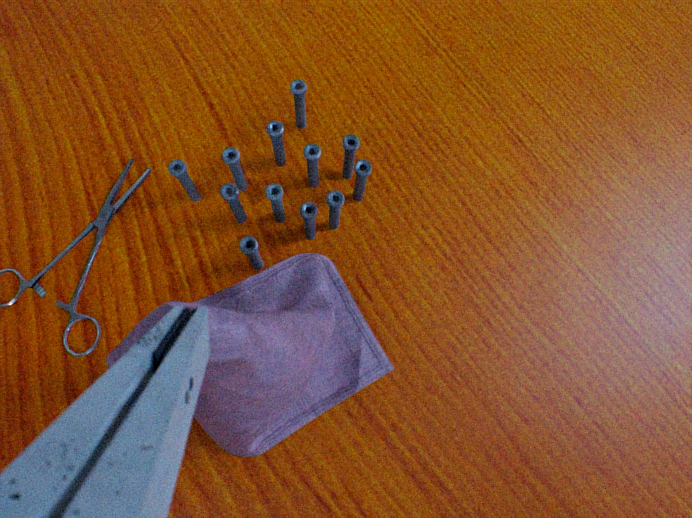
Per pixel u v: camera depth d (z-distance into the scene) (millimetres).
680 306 411
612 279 413
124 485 102
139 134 425
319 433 375
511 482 372
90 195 410
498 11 472
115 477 104
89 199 409
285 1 463
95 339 380
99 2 455
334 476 368
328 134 432
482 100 447
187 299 394
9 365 375
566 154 439
